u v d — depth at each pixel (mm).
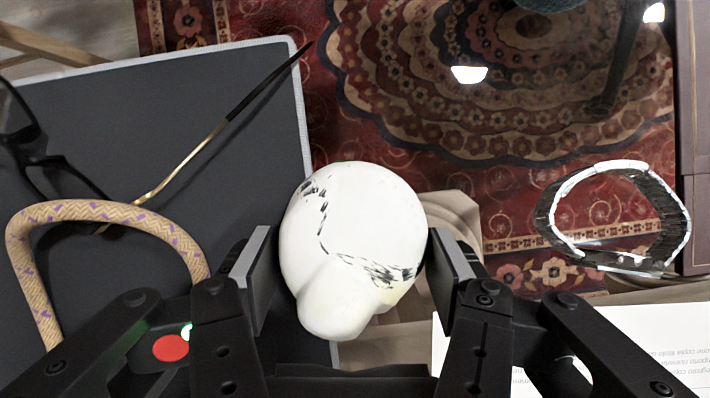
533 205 955
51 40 729
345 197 121
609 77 830
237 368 62
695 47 186
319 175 129
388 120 938
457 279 102
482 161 945
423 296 458
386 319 482
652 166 940
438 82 926
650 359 71
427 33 914
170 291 205
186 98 193
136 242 202
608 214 954
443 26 912
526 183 949
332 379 68
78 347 71
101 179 199
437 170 949
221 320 81
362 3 909
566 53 914
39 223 155
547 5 163
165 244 202
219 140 196
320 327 115
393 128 940
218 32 920
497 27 910
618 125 930
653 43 907
